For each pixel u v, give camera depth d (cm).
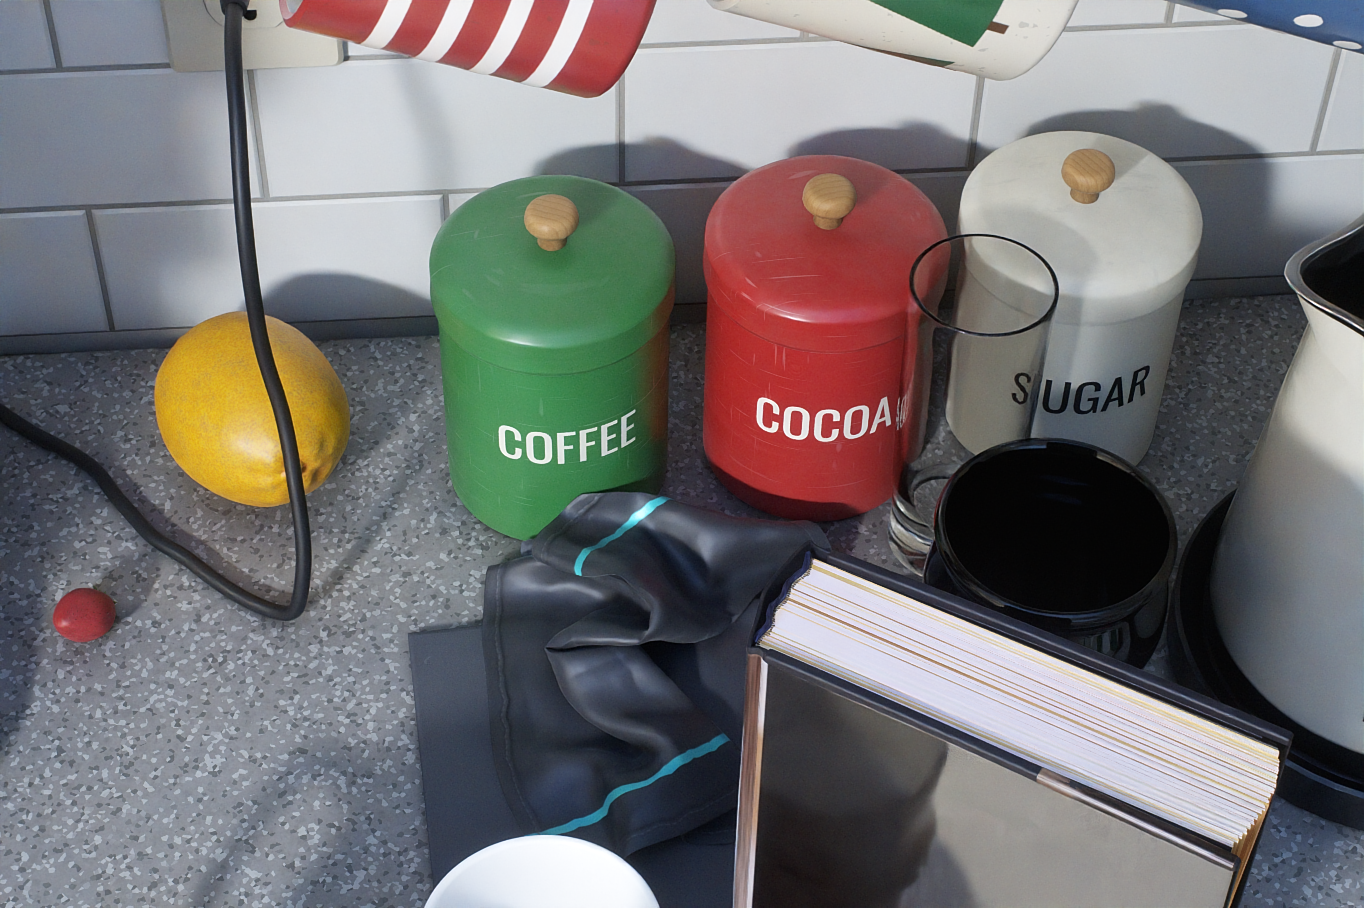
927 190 118.6
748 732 82.1
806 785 82.3
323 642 109.6
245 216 99.2
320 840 103.3
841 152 116.5
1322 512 97.8
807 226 107.2
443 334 107.8
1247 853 77.8
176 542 113.0
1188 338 121.9
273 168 114.5
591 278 105.3
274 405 105.1
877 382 108.4
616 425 108.6
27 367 119.6
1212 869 74.8
